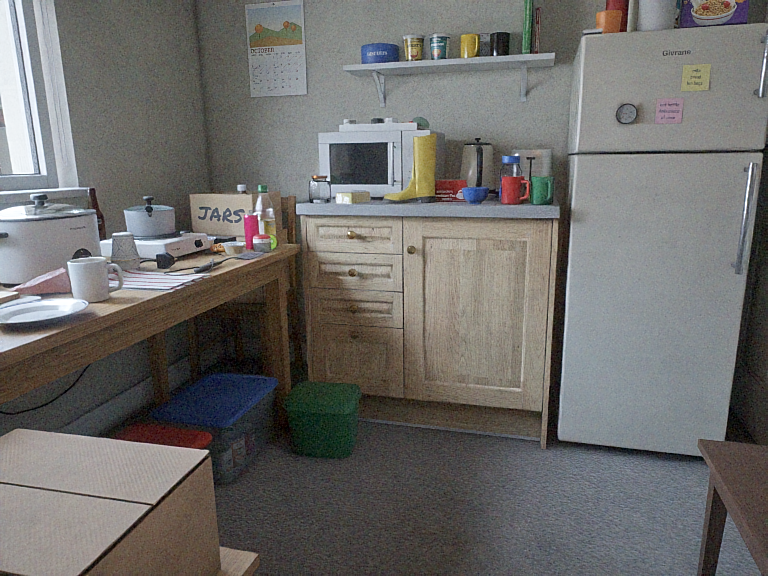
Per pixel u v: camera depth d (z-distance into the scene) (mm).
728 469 1116
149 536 682
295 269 2779
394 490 1832
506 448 2089
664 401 1925
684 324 1853
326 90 2641
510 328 2012
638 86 1734
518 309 1992
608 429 1998
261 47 2672
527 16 2183
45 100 1985
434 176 2043
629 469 1938
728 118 1690
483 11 2387
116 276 1545
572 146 2012
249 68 2711
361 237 2088
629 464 1970
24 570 579
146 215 1848
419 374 2144
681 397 1907
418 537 1603
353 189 2241
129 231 1879
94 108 2133
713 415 1892
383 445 2122
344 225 2091
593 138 1800
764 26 1616
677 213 1784
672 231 1800
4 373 1021
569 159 2174
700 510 1709
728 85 1671
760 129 1675
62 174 2084
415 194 2046
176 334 2692
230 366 2963
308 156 2737
